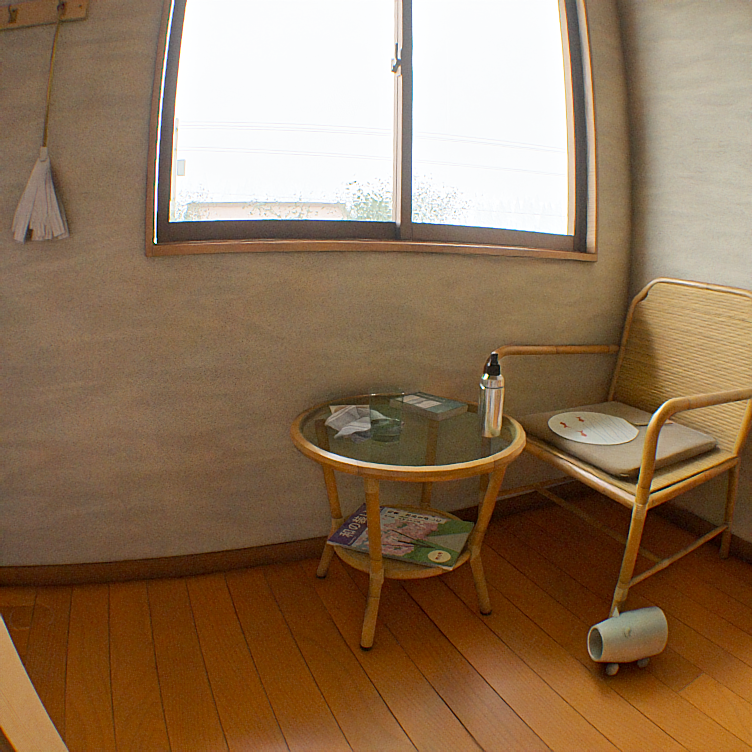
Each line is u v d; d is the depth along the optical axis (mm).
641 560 1341
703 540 1167
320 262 1268
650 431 917
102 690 834
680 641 973
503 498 1649
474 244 1451
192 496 1265
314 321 1294
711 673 842
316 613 1180
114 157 1028
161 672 924
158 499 1232
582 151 1549
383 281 1340
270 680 944
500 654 1026
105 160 1022
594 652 949
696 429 1292
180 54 1086
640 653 880
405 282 1363
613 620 935
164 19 974
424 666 1001
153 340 1155
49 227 975
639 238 1612
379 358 1380
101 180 1029
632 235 1640
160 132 1123
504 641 1068
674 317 1426
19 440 1066
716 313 1285
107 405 1141
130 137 1031
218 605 1182
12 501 1080
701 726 702
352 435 1060
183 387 1205
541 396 1619
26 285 1010
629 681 882
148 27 974
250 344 1246
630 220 1632
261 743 772
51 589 1131
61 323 1062
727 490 1331
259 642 1062
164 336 1164
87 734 707
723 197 1266
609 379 1731
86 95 964
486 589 1166
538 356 1581
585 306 1618
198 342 1197
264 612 1172
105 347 1114
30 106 914
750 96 1081
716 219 1306
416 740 794
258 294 1228
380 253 1321
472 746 771
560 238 1583
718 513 1359
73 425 1116
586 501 1738
